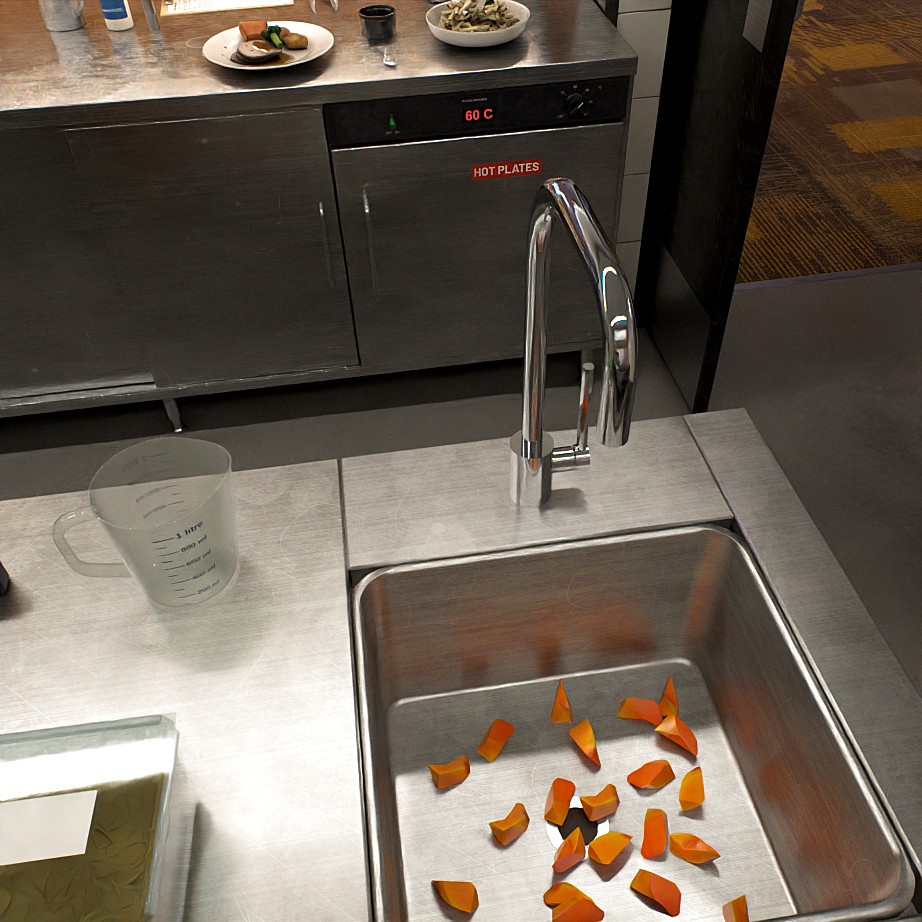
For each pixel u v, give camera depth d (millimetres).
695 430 1049
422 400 2505
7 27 2103
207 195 1950
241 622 868
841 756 755
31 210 1943
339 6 2160
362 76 1834
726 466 1004
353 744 770
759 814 957
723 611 985
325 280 2140
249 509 978
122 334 2189
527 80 1867
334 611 874
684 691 1071
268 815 727
